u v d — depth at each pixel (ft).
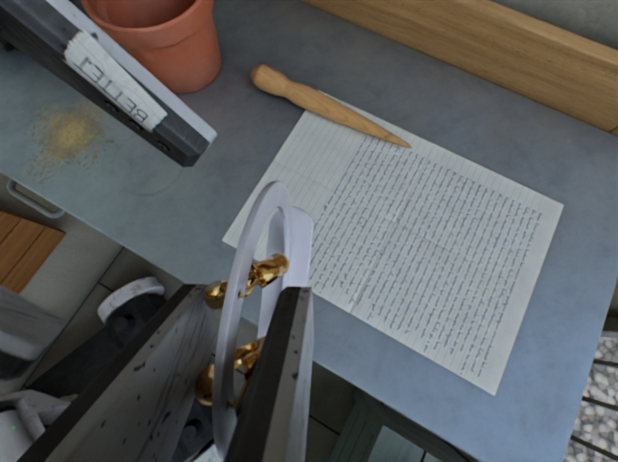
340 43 1.291
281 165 1.145
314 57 1.274
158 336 0.225
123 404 0.182
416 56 1.270
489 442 0.910
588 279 1.029
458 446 0.909
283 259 0.281
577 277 1.031
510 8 1.126
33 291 3.068
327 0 1.291
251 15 1.334
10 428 1.654
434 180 1.124
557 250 1.056
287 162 1.148
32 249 2.514
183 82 1.163
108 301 3.157
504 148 1.158
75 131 1.191
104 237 3.589
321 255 1.056
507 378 0.954
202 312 0.288
